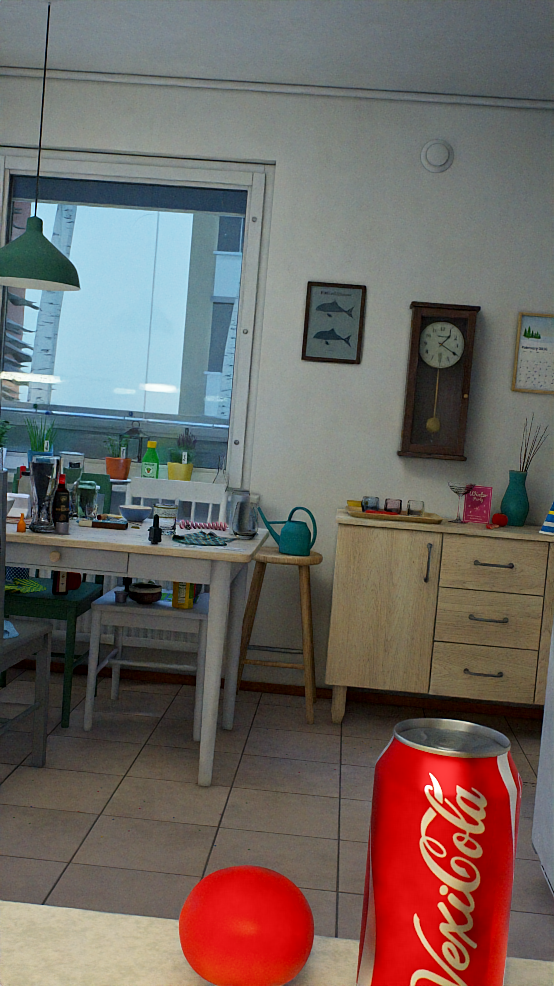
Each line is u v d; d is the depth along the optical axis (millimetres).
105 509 4225
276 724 4098
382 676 4102
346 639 4103
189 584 3821
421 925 436
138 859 2771
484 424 4438
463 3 3418
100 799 3170
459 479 4458
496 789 436
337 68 4142
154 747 3698
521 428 4429
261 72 4264
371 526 4073
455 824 432
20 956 485
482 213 4389
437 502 4469
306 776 3525
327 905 2595
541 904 2698
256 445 4506
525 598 4048
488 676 4030
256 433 4503
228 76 4349
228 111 4434
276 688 4548
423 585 4071
